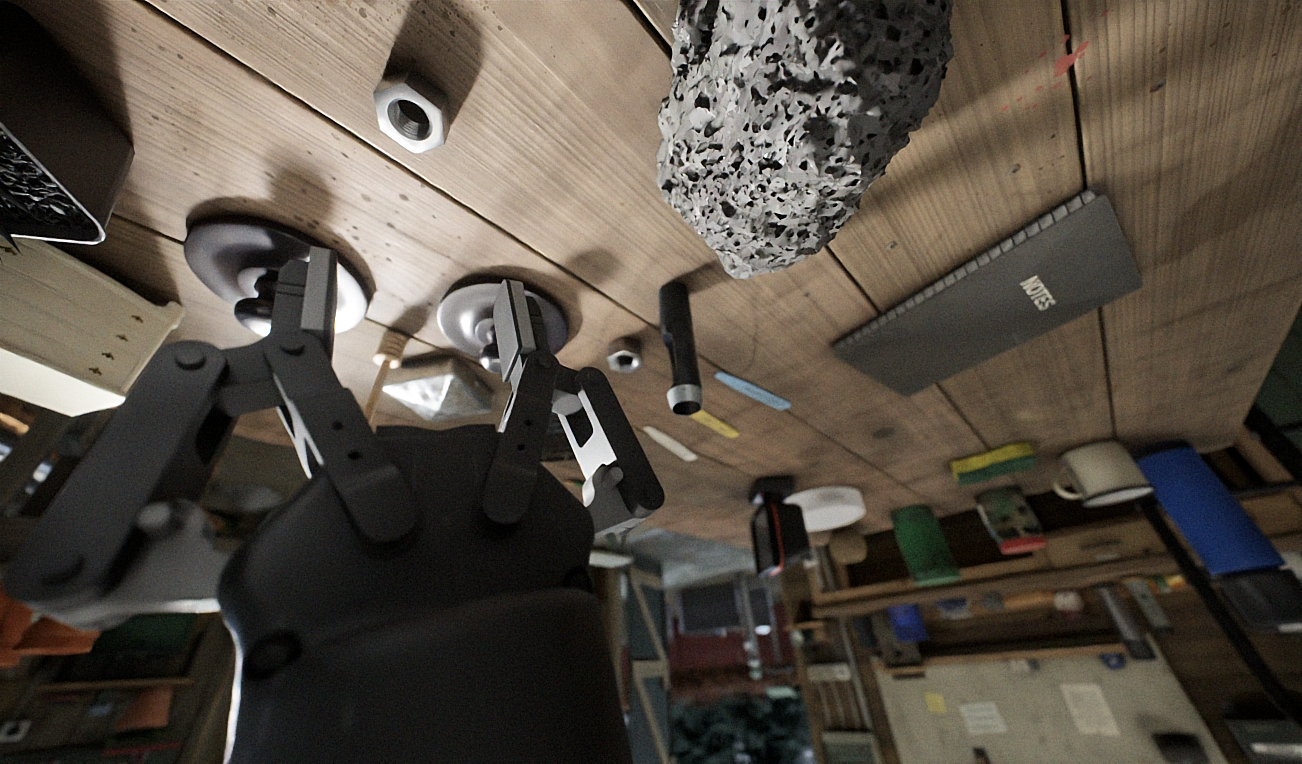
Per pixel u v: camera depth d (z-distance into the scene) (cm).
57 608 7.6
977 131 26.3
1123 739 167.8
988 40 22.4
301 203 27.1
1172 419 64.0
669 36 21.3
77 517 8.1
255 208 27.1
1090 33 22.4
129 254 29.2
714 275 34.3
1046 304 38.3
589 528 13.1
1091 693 177.1
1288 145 28.4
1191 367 51.6
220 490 248.7
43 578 7.4
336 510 10.2
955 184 29.2
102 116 21.6
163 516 8.6
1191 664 164.6
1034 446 69.1
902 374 46.2
